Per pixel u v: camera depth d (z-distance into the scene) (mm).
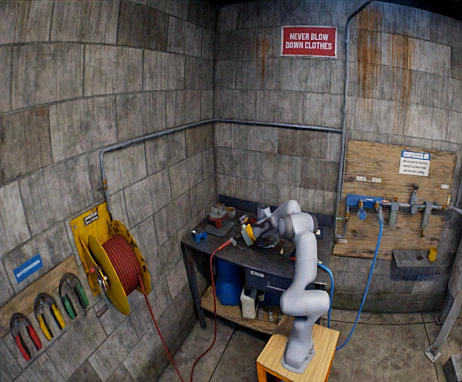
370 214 1802
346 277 1980
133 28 961
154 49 1177
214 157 2099
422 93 1558
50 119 500
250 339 1684
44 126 466
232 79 1922
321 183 1884
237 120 1932
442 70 1478
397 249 1791
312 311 884
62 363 318
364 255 1876
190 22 1504
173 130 1415
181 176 1592
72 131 640
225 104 1978
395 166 1688
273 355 951
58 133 554
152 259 1237
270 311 1610
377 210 1535
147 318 1103
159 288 1279
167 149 1412
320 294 922
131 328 931
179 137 1543
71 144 637
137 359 908
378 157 1712
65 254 553
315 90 1769
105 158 869
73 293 554
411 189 1681
